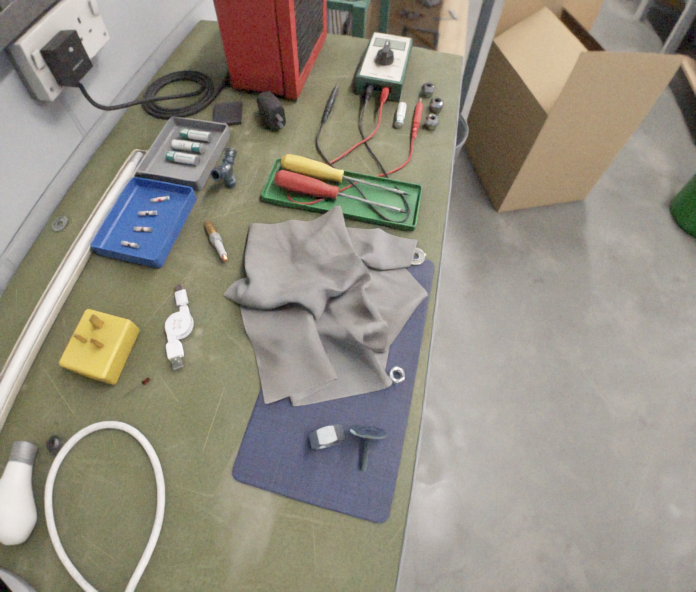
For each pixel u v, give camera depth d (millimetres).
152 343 444
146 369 429
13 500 316
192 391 420
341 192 555
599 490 1169
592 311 1475
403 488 383
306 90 667
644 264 1591
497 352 1384
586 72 1105
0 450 375
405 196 555
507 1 1320
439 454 1216
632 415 1286
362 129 619
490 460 1211
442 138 622
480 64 2217
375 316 451
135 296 471
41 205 515
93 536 346
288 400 418
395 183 562
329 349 442
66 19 437
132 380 422
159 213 527
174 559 343
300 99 655
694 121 2119
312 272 484
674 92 2250
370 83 643
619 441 1243
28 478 348
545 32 1327
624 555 1073
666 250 1634
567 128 1309
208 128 603
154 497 368
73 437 383
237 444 397
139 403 411
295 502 374
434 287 493
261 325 448
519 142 1429
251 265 473
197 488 375
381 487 381
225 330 455
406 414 416
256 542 355
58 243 503
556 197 1682
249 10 525
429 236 530
